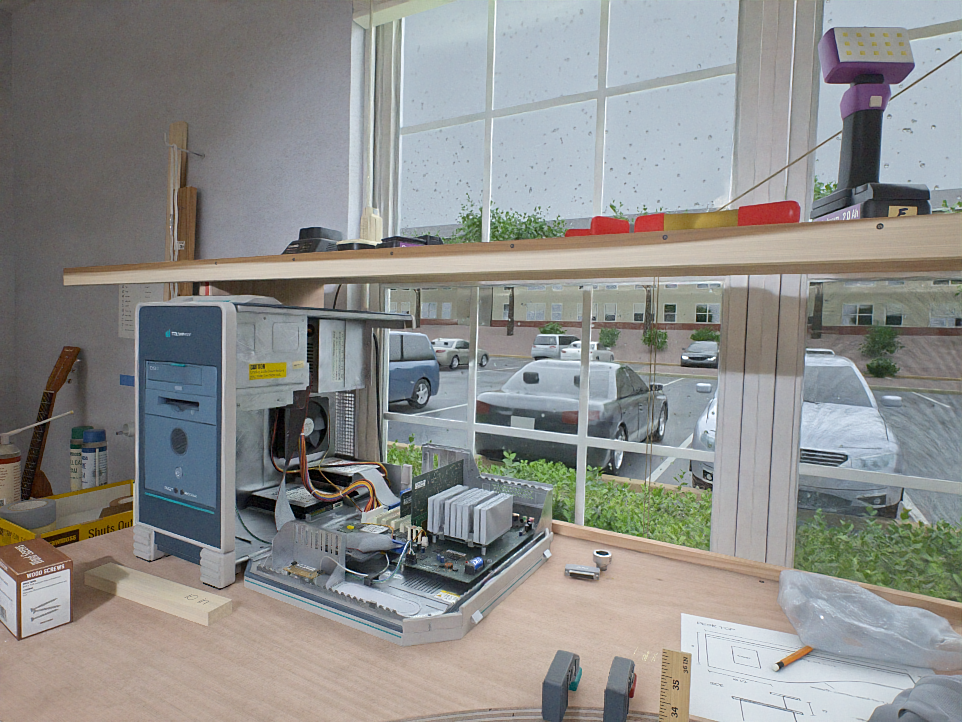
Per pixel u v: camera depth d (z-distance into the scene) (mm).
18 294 2240
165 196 1735
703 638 704
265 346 898
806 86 964
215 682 592
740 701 584
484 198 1307
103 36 1883
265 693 576
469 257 711
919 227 486
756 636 713
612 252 620
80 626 692
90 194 1951
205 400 809
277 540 821
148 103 1766
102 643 657
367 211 1090
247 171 1545
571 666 569
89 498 1615
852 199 646
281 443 1135
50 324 2117
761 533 982
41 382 2165
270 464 1123
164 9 1712
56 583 684
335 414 1278
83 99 1957
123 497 1589
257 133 1521
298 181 1449
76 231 2005
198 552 825
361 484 1010
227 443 789
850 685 617
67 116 2014
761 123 964
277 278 888
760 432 978
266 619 721
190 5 1649
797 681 621
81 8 1947
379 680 603
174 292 1631
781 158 951
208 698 566
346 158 1366
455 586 791
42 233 2129
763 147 964
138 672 605
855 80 671
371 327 1218
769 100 957
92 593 777
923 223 485
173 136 1673
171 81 1704
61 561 689
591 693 591
